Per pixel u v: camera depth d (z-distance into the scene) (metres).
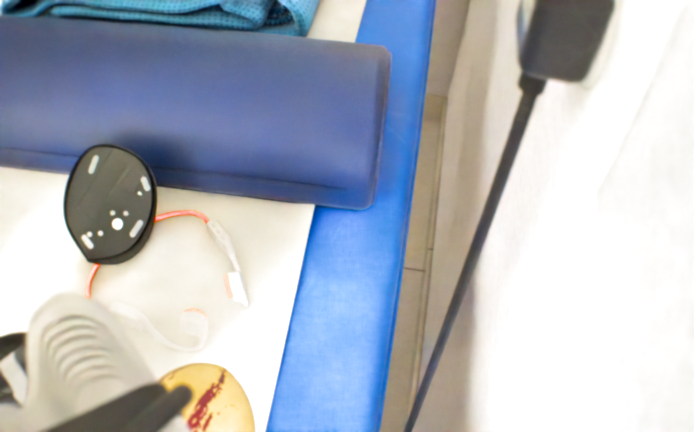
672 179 0.167
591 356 0.336
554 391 0.388
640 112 0.198
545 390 0.407
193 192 0.679
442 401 0.845
